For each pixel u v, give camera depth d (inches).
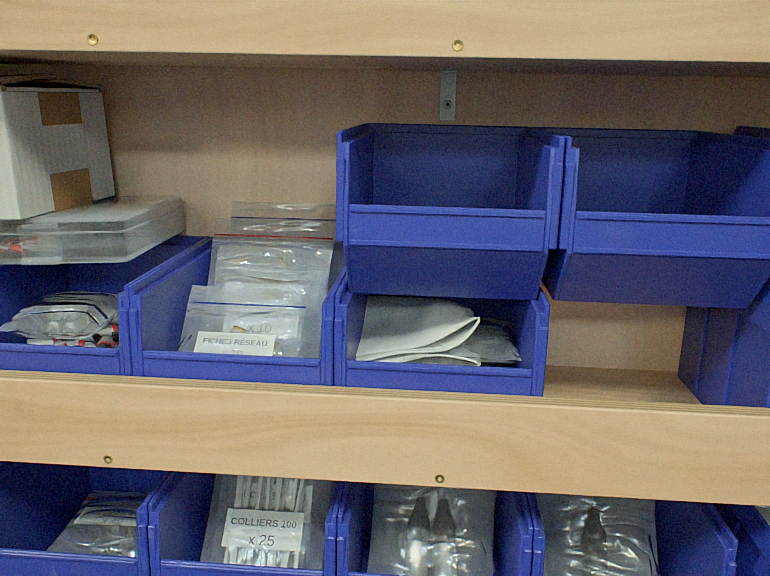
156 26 14.39
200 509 21.74
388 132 21.05
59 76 21.99
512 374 16.27
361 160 18.04
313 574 18.19
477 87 21.11
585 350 22.95
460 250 15.73
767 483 15.93
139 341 16.94
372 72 21.23
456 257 15.95
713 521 18.44
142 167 22.53
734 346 18.27
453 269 16.32
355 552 20.14
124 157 22.49
